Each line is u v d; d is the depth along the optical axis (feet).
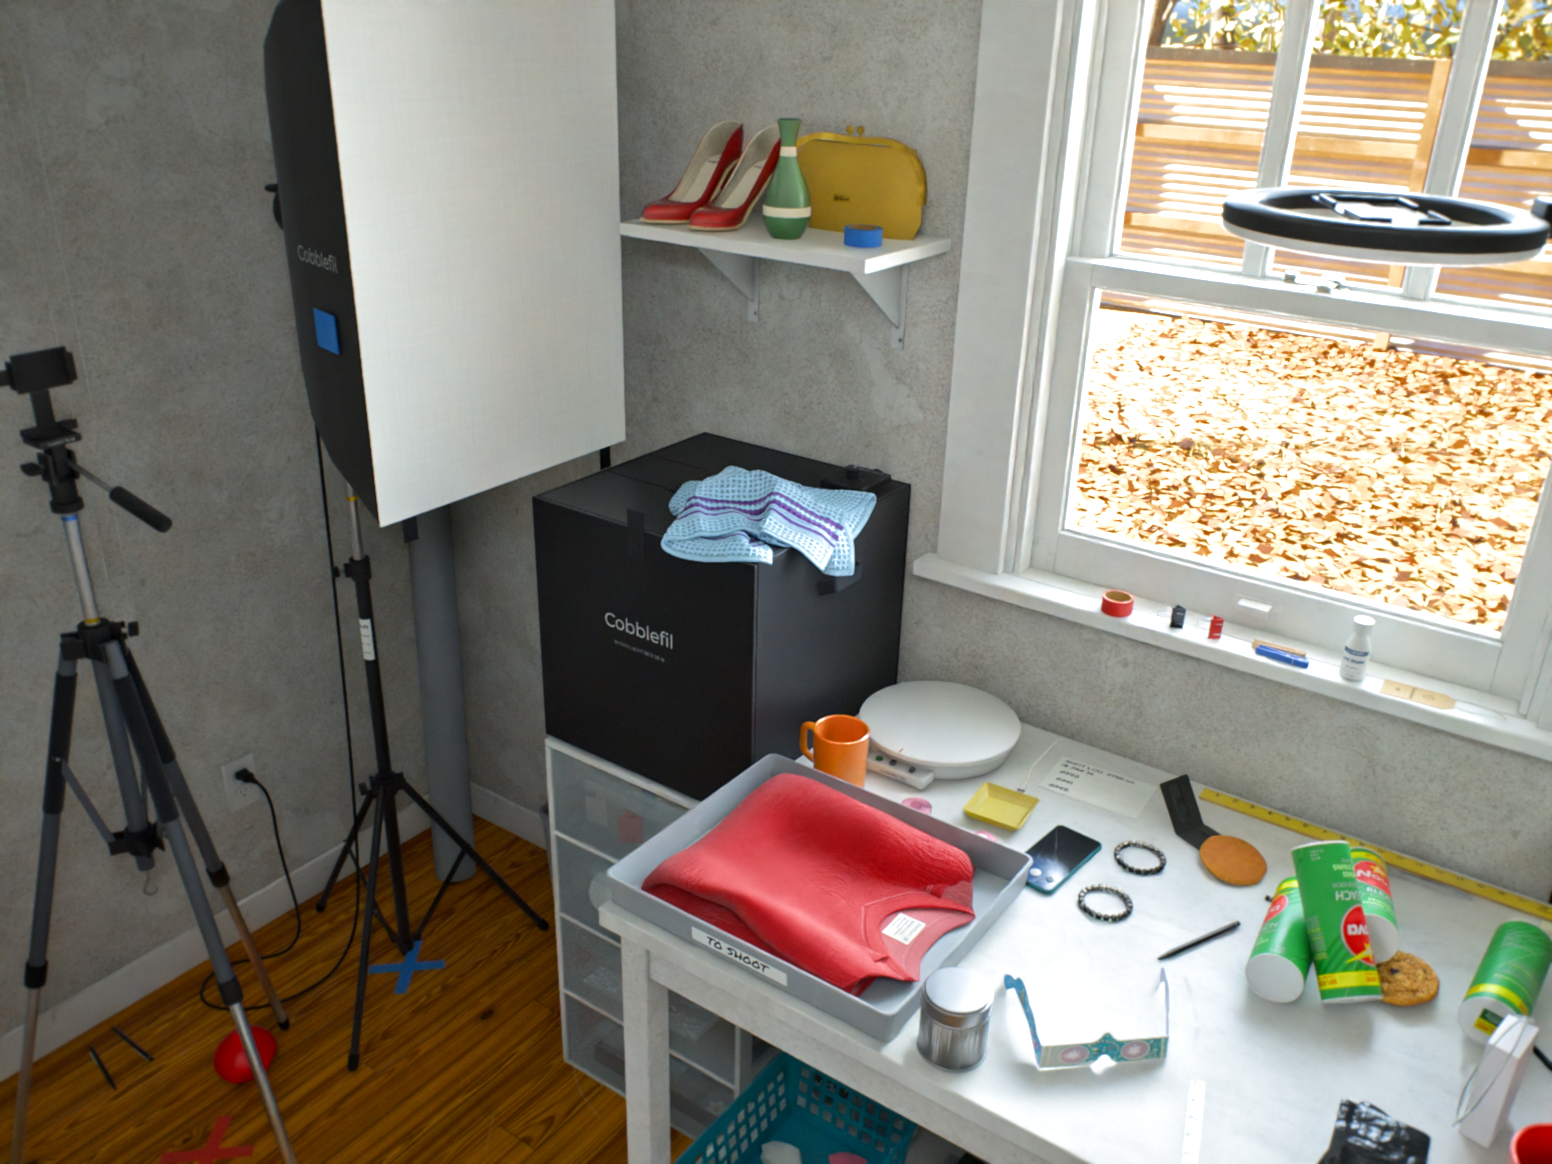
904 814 5.839
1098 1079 4.594
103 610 7.427
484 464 6.195
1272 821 6.059
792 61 6.435
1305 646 6.014
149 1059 7.809
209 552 7.890
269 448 8.043
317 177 5.313
